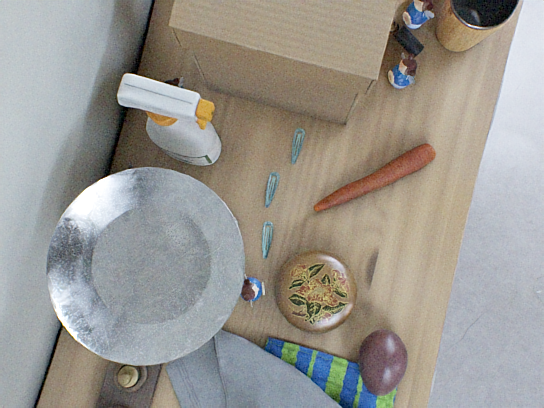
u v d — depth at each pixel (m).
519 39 1.621
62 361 0.702
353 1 0.530
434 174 0.721
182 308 0.541
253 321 0.705
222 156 0.724
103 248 0.546
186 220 0.548
